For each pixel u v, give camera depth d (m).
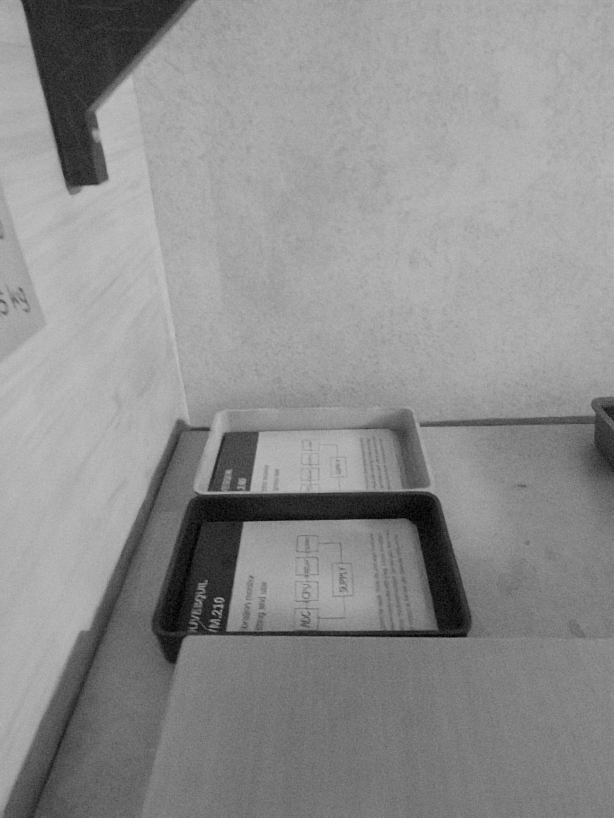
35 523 0.276
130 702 0.309
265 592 0.357
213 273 0.509
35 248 0.281
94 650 0.341
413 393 0.566
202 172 0.466
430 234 0.488
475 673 0.262
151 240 0.469
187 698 0.256
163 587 0.339
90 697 0.312
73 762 0.283
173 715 0.250
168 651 0.319
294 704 0.252
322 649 0.275
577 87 0.431
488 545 0.400
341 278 0.509
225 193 0.474
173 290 0.518
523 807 0.214
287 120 0.446
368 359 0.549
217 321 0.532
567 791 0.218
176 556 0.361
